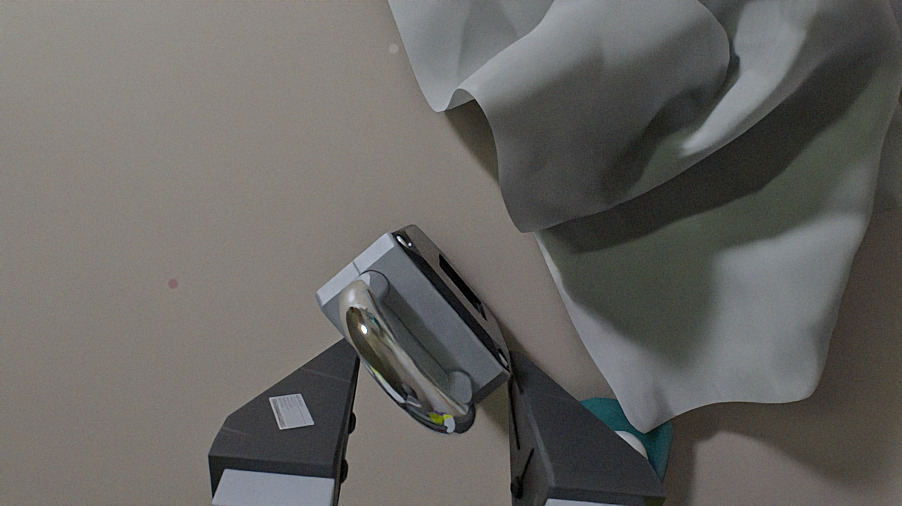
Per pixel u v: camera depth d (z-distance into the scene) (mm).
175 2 219
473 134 223
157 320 232
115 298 231
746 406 232
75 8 220
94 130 224
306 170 225
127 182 226
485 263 228
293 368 233
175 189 226
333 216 227
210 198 227
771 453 234
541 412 144
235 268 229
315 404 132
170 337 232
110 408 236
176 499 239
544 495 122
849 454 234
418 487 238
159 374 234
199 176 226
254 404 128
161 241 228
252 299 230
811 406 232
